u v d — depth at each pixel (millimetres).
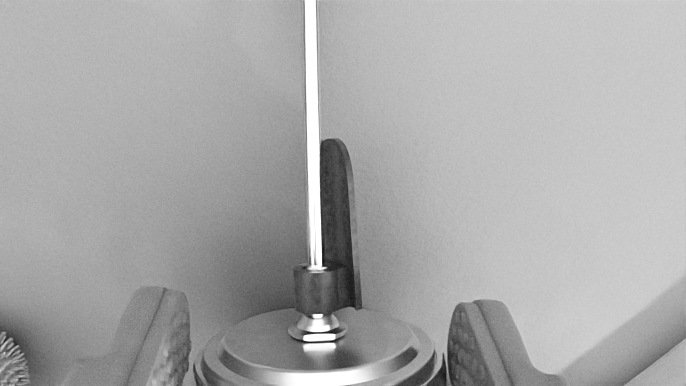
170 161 135
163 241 142
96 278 144
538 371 98
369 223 146
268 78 130
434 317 159
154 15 122
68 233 138
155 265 144
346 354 113
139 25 122
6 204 134
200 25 124
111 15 121
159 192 137
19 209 135
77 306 146
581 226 153
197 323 152
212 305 150
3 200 133
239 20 125
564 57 135
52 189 134
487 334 108
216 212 141
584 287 161
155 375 93
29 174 132
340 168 120
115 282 145
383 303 155
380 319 134
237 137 135
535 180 147
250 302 151
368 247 149
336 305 122
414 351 118
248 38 126
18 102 125
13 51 121
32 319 146
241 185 139
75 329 149
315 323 121
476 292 157
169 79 128
